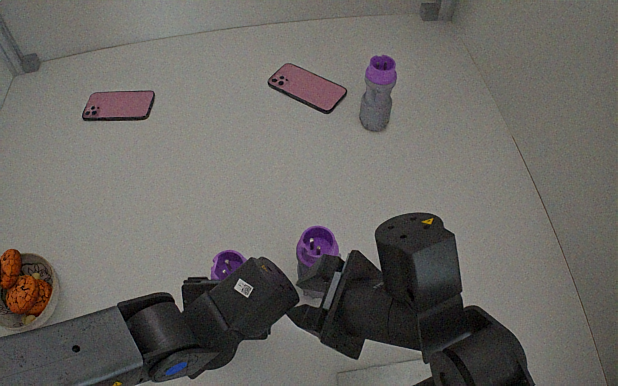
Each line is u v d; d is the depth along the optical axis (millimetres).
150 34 1045
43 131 906
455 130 881
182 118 910
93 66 1016
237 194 807
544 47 704
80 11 945
